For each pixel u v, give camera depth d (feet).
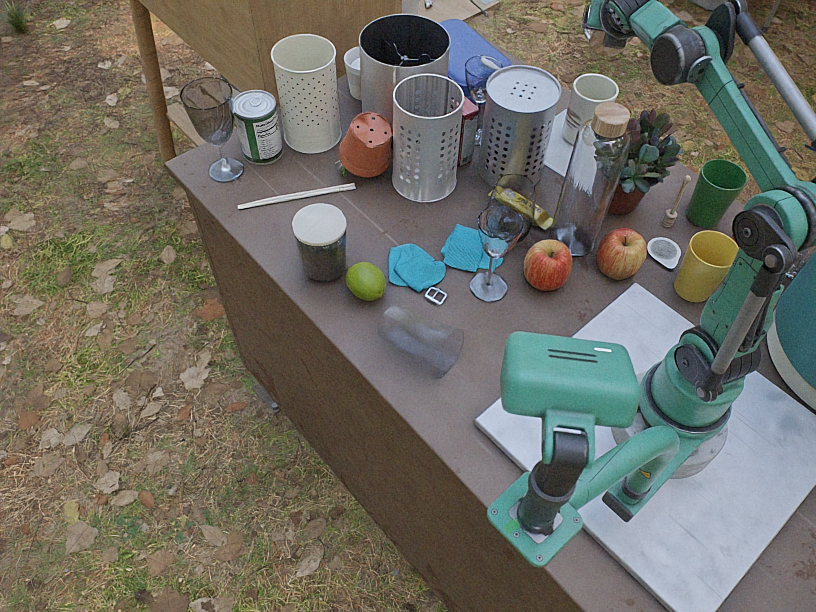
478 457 3.098
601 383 1.527
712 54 2.256
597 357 1.616
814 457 3.075
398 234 3.872
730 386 2.624
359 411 3.923
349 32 5.215
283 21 4.748
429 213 3.972
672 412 2.761
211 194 4.023
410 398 3.265
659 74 2.344
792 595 2.779
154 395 6.394
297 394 4.972
